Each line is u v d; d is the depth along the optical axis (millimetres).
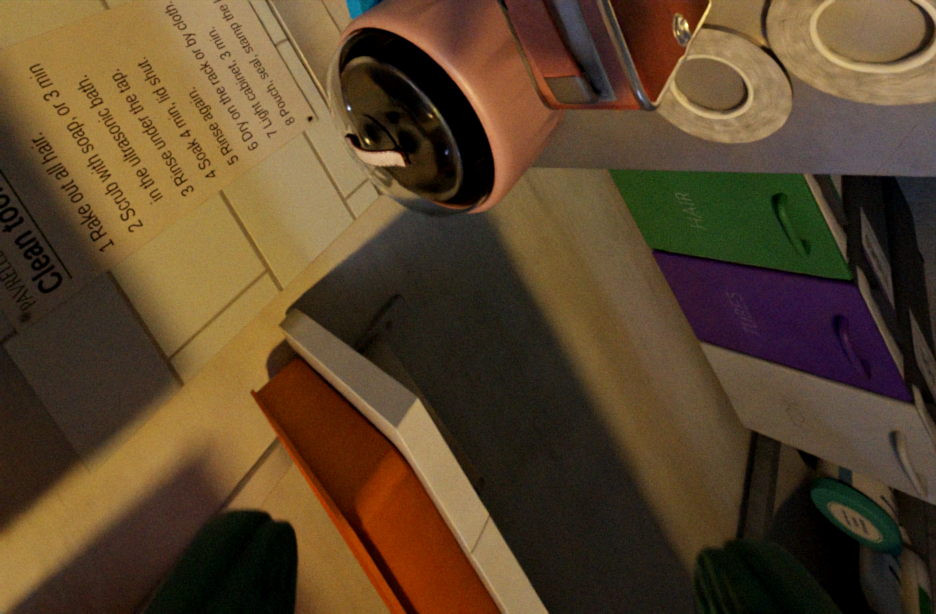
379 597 440
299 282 472
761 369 769
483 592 288
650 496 699
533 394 615
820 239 608
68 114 386
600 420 677
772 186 621
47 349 343
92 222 377
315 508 428
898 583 764
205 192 432
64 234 364
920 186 996
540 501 578
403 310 521
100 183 386
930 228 1017
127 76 419
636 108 185
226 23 486
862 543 784
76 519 335
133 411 363
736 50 255
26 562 315
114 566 340
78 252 366
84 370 352
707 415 844
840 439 723
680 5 222
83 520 337
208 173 438
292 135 498
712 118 282
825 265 619
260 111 484
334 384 352
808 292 652
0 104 361
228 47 481
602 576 606
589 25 180
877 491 770
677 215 749
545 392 629
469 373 565
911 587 847
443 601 270
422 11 307
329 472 289
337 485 278
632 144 340
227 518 55
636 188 782
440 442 284
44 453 334
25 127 367
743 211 666
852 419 693
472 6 315
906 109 221
